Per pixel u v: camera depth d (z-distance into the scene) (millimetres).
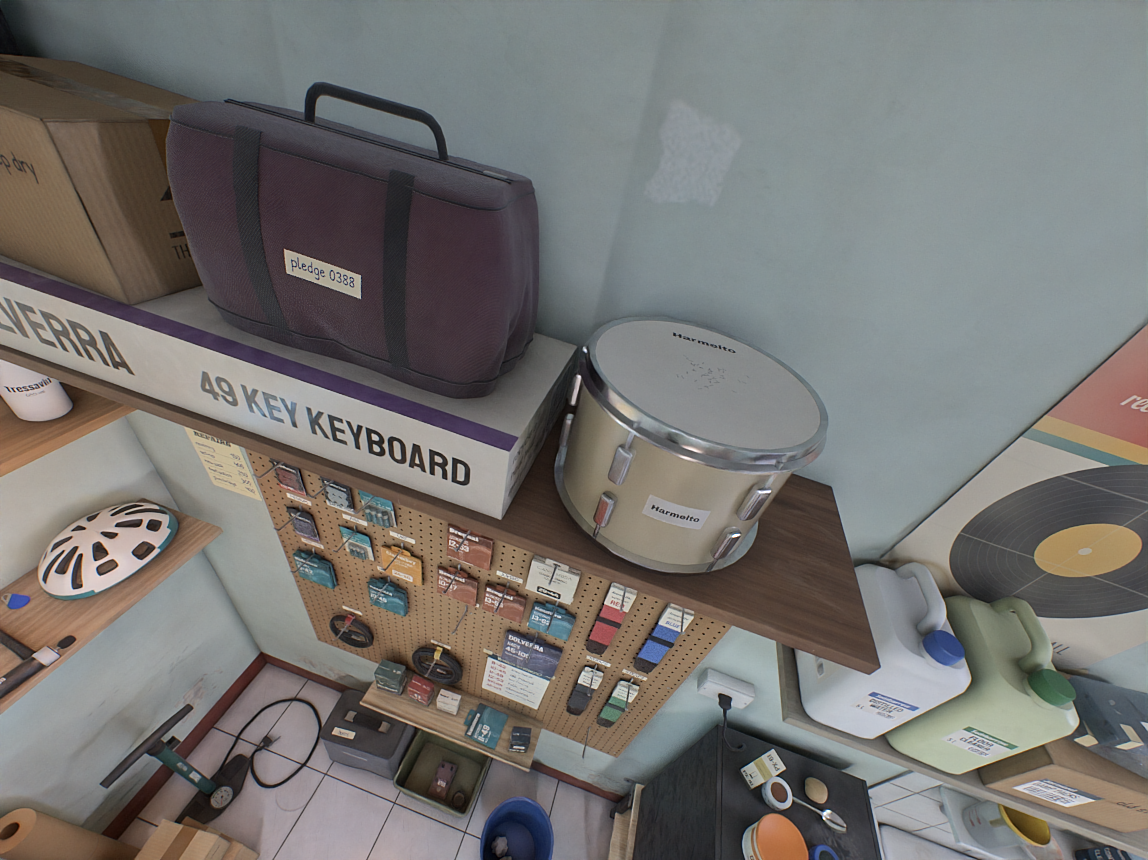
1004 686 598
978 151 429
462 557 1022
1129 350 489
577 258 589
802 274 531
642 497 437
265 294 443
